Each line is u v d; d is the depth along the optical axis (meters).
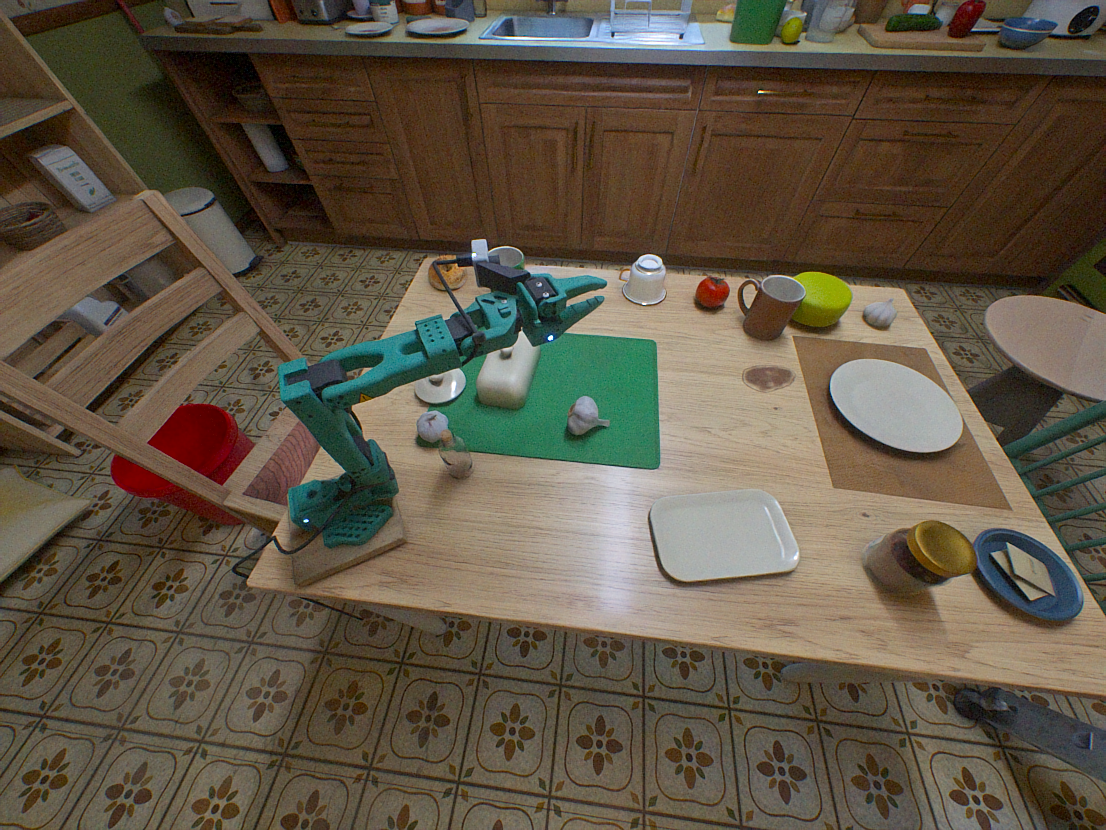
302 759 0.984
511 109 1.619
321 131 1.768
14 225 1.369
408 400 0.684
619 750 0.992
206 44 1.528
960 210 1.733
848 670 0.815
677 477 0.596
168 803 0.939
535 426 0.647
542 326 0.409
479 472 0.602
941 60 1.334
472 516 0.561
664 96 1.529
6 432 1.379
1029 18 1.368
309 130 1.770
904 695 1.055
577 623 0.482
